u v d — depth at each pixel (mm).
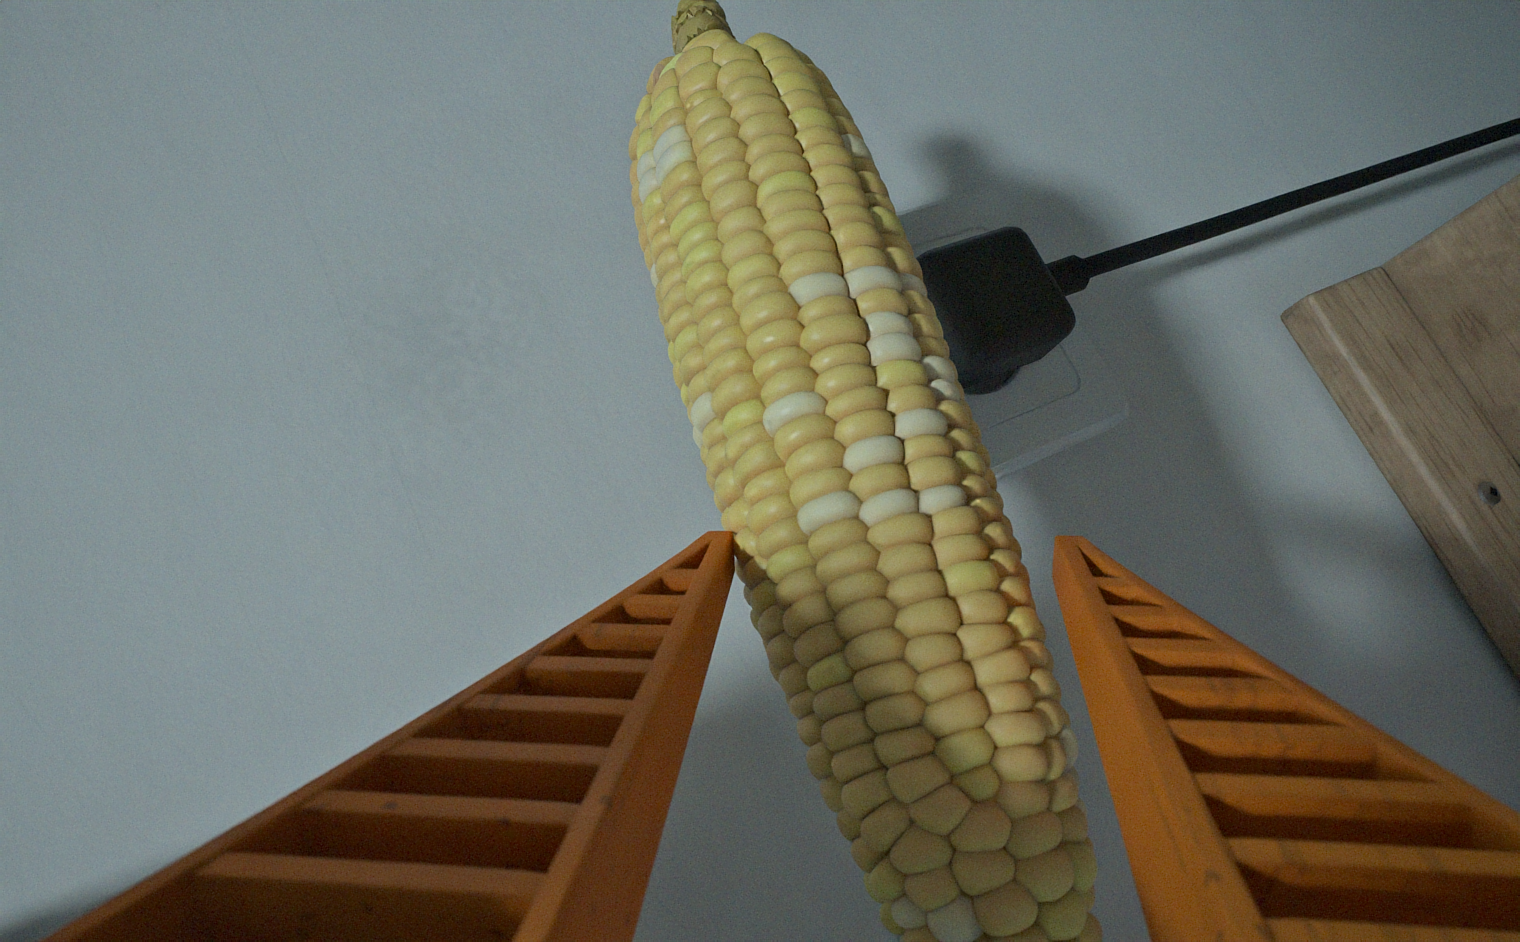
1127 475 307
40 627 212
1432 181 403
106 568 219
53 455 225
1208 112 379
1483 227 319
